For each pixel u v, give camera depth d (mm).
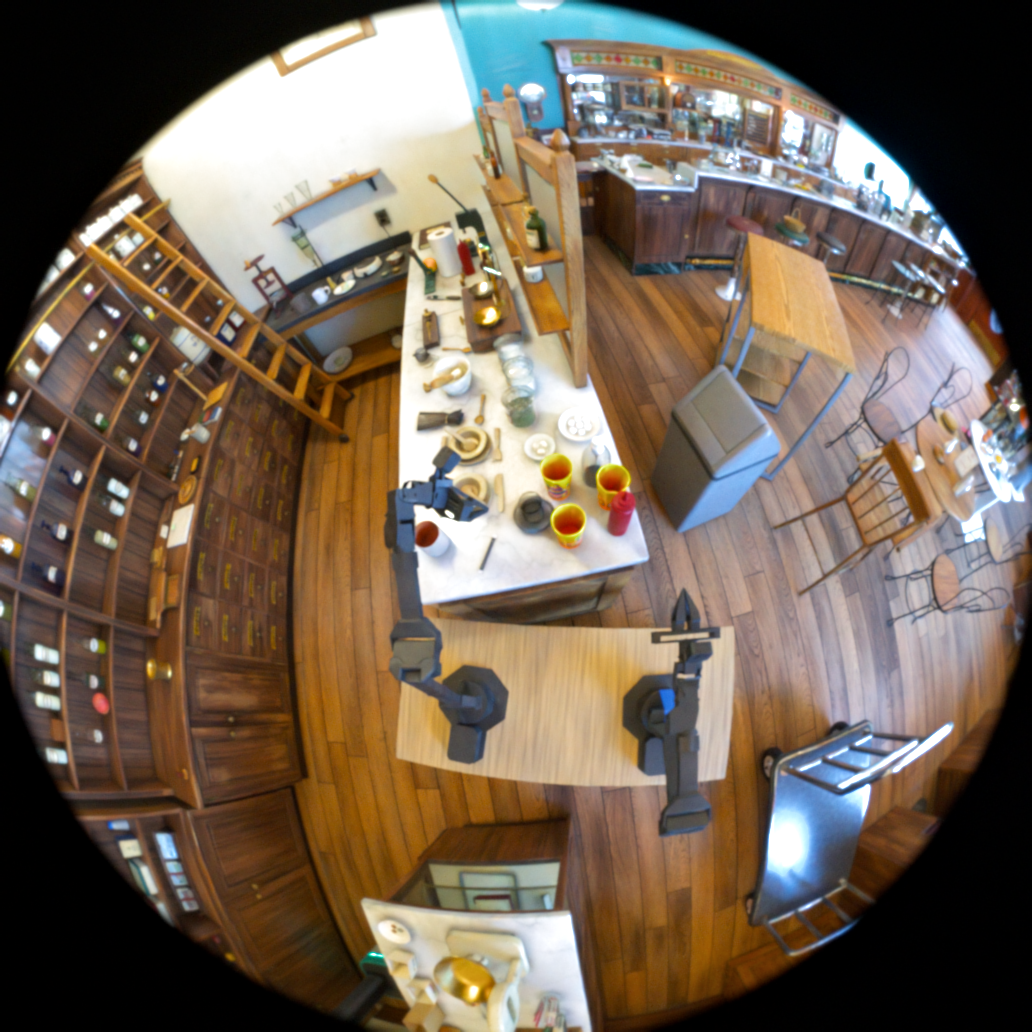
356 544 2123
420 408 1209
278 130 867
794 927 665
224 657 1347
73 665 635
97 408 927
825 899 549
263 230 1485
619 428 2100
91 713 642
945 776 650
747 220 1735
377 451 2355
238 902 680
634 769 848
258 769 1269
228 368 1749
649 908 1061
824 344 971
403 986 450
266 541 1889
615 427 2107
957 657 1014
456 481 1033
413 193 1602
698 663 650
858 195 1316
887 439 1283
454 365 1191
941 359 1804
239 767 1157
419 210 1731
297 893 1059
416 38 553
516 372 1120
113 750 637
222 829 915
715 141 2525
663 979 738
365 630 1915
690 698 636
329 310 1876
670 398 2121
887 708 1143
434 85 902
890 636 1298
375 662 1838
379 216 1660
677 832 512
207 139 657
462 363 1174
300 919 926
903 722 1056
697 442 1272
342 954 941
